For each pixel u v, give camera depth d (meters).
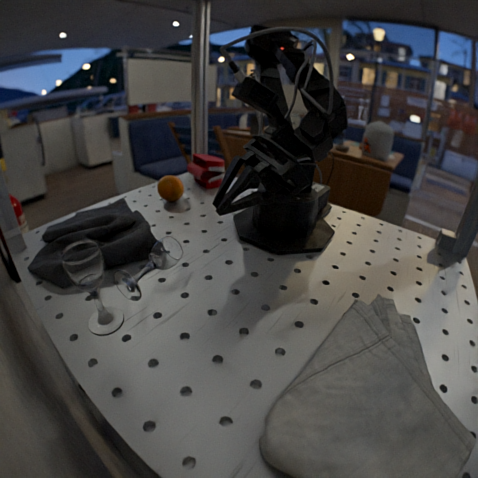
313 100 0.282
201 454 0.170
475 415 0.165
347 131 2.515
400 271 0.405
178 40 3.600
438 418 0.173
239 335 0.290
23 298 0.748
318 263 0.423
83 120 3.208
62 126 3.494
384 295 0.352
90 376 0.223
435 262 0.431
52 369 0.562
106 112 3.846
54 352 0.838
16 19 1.308
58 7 1.435
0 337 0.264
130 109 2.038
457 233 0.463
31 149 2.259
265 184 0.309
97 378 0.222
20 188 2.304
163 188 0.586
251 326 0.303
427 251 0.467
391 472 0.137
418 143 2.079
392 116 6.485
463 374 0.216
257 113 0.448
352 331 0.273
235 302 0.339
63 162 3.754
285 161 0.304
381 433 0.168
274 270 0.403
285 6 2.000
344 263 0.425
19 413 0.175
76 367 0.229
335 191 1.547
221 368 0.250
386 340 0.264
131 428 0.183
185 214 0.568
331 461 0.141
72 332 0.269
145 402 0.208
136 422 0.189
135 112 2.084
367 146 1.435
